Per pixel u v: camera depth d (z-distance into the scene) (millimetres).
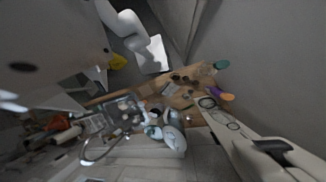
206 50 384
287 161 120
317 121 145
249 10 152
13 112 1429
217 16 226
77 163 621
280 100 186
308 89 134
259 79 207
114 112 837
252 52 188
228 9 187
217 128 333
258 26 152
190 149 399
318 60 110
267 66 174
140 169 454
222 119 378
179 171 383
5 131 1300
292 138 208
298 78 138
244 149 147
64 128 938
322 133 147
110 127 801
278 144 117
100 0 261
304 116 159
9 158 1154
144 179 400
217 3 205
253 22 156
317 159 108
